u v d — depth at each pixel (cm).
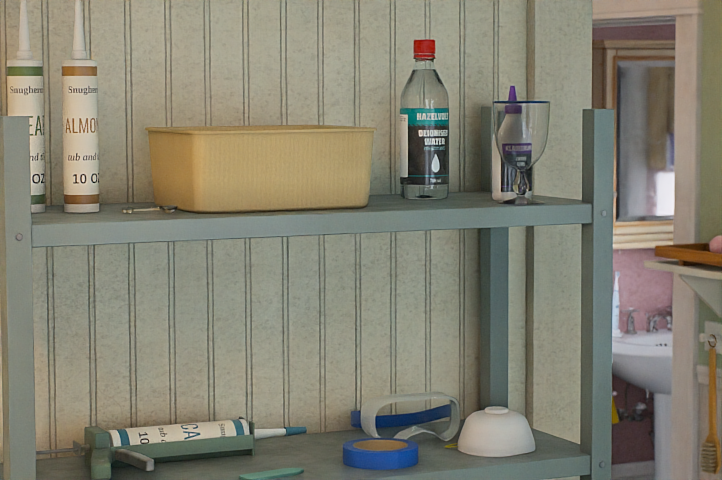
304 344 294.2
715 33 546.2
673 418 571.0
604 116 271.0
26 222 235.1
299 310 293.4
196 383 286.8
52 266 275.5
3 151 233.2
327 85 292.4
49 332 276.1
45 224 236.7
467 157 304.2
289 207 257.8
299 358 294.0
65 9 273.4
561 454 275.6
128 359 281.8
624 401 726.3
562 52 307.9
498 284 301.7
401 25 297.2
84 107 255.2
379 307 299.4
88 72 255.1
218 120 285.0
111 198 278.6
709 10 548.4
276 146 255.6
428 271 302.8
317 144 258.2
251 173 254.6
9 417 236.2
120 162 278.8
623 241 711.1
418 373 303.5
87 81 255.1
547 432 312.4
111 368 280.7
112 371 280.8
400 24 297.1
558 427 313.3
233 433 274.0
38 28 271.8
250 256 289.1
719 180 547.3
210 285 286.6
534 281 309.0
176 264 283.9
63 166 257.5
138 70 278.9
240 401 290.3
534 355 310.2
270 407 292.5
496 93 305.6
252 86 287.0
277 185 256.5
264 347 291.3
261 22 286.8
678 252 531.6
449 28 300.9
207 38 283.2
